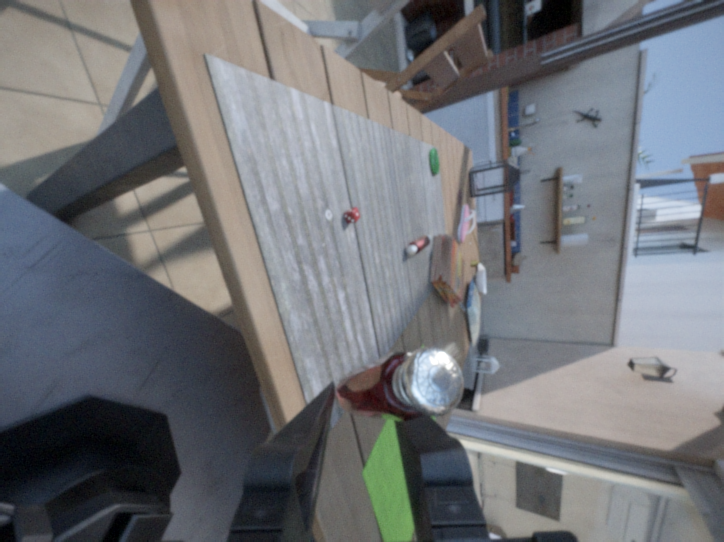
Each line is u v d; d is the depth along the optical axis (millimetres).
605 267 2806
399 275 508
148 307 326
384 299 449
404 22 2496
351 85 369
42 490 206
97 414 277
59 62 623
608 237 2712
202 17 190
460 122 2469
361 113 392
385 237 455
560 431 2152
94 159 389
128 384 307
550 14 2286
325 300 309
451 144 968
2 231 231
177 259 847
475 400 2575
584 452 2080
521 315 3359
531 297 3235
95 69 679
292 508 104
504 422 2358
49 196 514
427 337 670
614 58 2279
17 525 160
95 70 679
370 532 399
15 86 565
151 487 257
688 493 1666
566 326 3167
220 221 202
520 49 2105
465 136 2486
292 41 270
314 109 296
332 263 322
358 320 374
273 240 244
